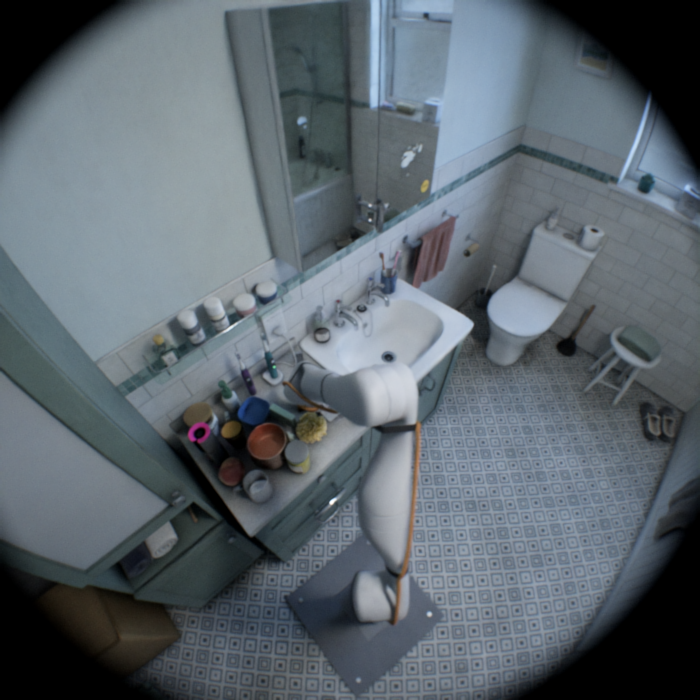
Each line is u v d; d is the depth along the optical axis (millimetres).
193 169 780
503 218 2284
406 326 1626
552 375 2230
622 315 2013
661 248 1646
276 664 1346
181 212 818
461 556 1596
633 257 1790
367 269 1508
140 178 709
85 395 543
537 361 2310
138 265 813
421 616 1435
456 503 1762
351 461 1352
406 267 1747
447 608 1456
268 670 1330
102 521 708
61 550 659
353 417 534
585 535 1594
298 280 1235
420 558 1605
